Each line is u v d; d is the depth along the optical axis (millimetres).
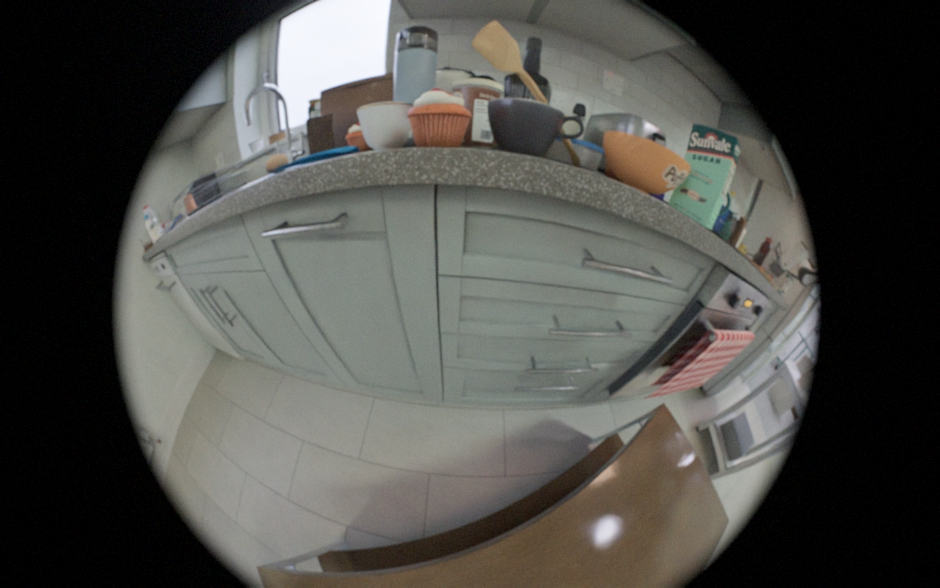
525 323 397
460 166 172
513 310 374
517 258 296
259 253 280
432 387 619
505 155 161
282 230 210
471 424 796
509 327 396
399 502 533
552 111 155
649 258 268
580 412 833
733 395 717
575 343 428
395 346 478
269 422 631
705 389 778
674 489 226
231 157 442
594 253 278
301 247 286
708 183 140
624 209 181
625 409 822
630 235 239
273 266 304
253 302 398
